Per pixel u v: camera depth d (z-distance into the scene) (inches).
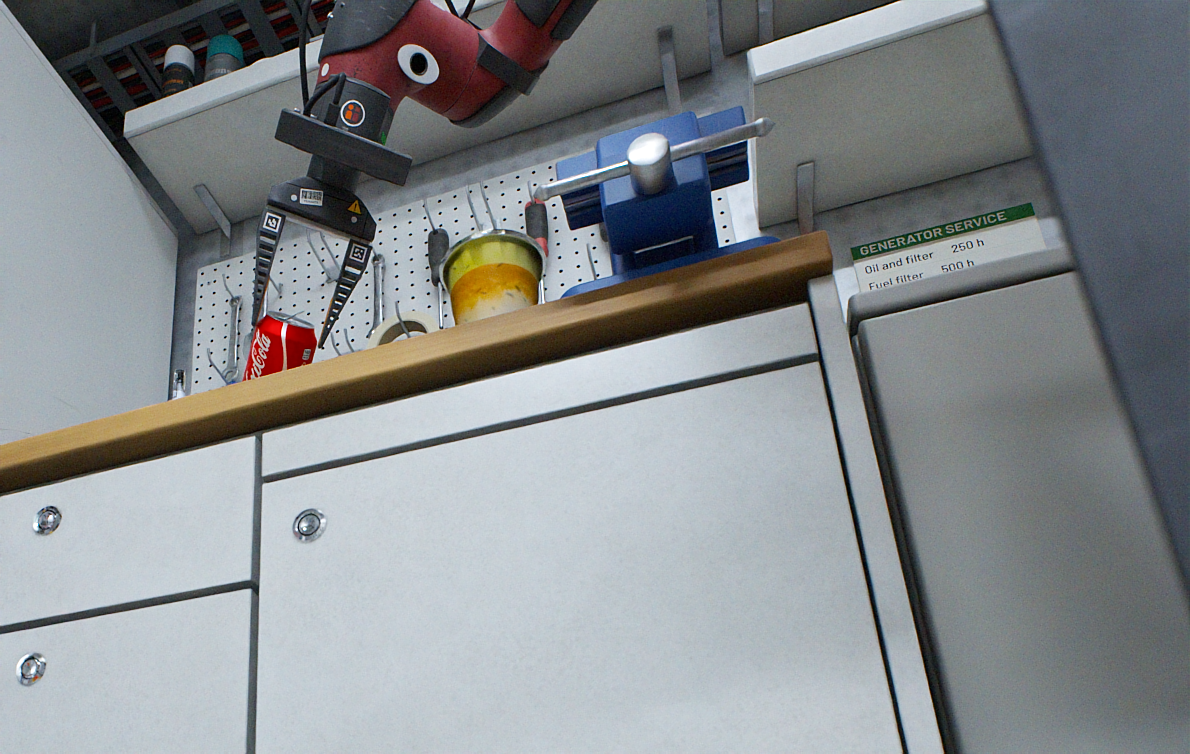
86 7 69.17
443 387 32.59
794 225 54.76
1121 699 24.18
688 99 60.13
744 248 29.08
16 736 33.18
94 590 34.06
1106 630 24.78
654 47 58.69
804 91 47.31
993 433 27.32
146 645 32.47
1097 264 6.96
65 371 55.49
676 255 30.53
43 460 36.56
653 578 26.98
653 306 29.33
